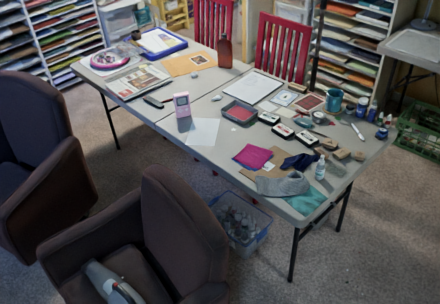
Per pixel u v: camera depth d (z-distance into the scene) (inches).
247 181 62.06
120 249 68.27
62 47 132.12
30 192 69.64
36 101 75.93
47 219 78.86
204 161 67.95
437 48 92.07
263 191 59.28
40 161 86.87
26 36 122.89
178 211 57.75
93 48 141.58
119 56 96.20
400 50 92.30
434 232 86.60
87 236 65.75
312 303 75.82
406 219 89.89
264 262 83.32
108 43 141.30
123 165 109.38
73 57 137.85
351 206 93.77
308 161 64.44
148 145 115.58
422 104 109.44
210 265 54.17
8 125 86.12
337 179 61.39
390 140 68.39
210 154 67.56
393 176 100.58
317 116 72.52
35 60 126.86
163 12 163.33
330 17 115.86
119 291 55.58
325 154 64.55
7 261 86.80
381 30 107.35
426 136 110.11
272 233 88.92
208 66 91.45
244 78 85.72
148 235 70.72
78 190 84.49
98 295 61.50
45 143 81.40
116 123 124.94
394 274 79.42
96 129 123.02
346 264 81.92
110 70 92.23
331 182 60.96
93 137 119.95
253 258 84.21
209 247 53.21
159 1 161.38
